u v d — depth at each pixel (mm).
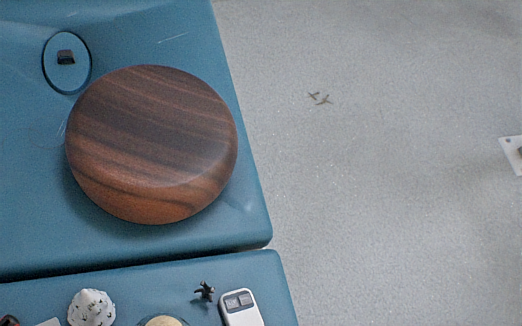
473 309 1465
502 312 1471
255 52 1806
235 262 815
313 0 1953
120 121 783
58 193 835
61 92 928
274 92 1736
